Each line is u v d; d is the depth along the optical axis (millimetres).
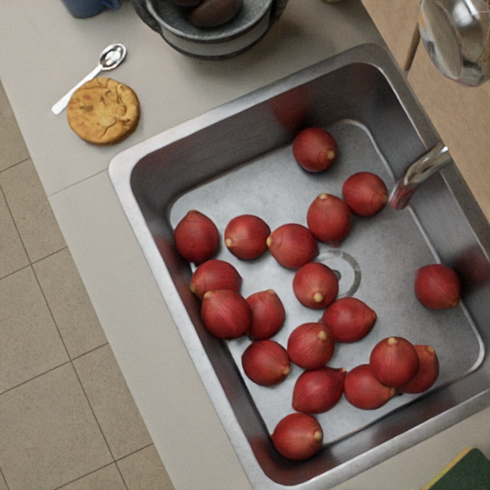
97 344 1724
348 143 1050
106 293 827
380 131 1010
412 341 990
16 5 906
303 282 931
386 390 908
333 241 981
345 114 1042
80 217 846
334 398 915
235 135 936
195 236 944
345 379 937
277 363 910
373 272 1010
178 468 786
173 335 818
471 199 857
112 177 855
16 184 1808
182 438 794
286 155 1045
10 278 1755
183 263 992
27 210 1793
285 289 1003
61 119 872
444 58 177
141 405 801
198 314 899
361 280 1007
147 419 797
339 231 962
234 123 900
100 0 880
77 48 893
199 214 958
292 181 1036
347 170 1041
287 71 889
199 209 1026
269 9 796
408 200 650
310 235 962
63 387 1701
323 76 893
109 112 854
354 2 912
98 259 835
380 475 788
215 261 949
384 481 787
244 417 853
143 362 811
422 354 919
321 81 904
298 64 892
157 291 828
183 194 1029
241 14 860
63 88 881
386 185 1037
